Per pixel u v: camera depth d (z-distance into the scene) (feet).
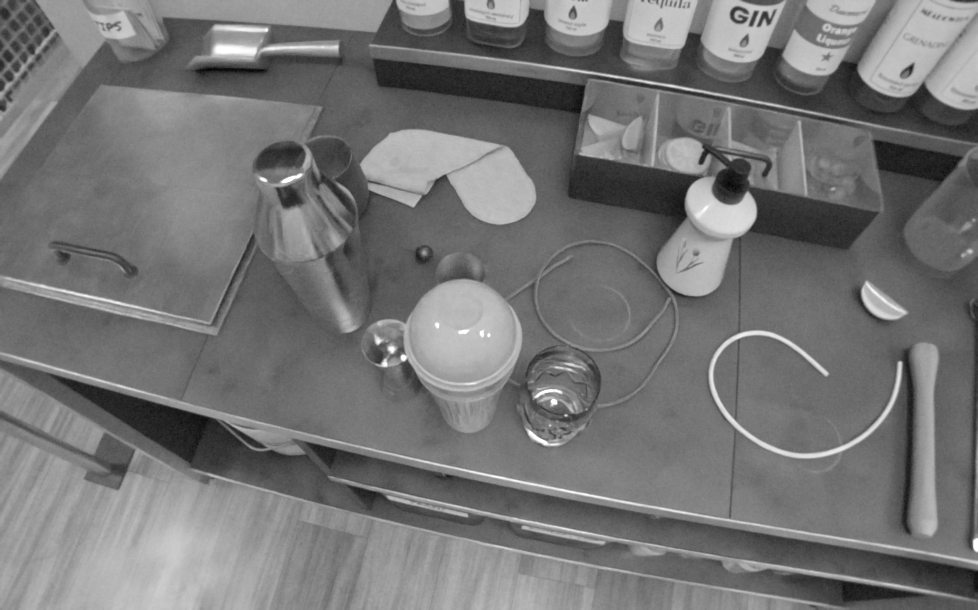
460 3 2.570
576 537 3.498
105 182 2.394
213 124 2.546
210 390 1.999
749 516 1.764
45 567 4.516
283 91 2.663
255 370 2.030
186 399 1.985
